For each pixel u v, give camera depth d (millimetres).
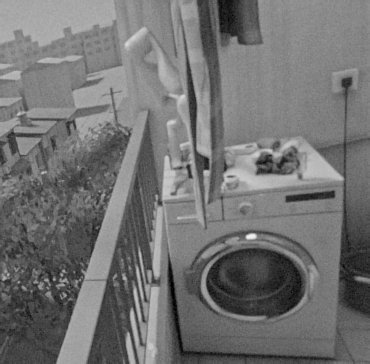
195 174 681
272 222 1494
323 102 1786
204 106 329
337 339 1757
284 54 1754
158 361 1234
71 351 614
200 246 1637
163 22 1855
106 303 733
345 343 1728
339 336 1768
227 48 1816
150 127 2093
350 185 1899
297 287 1546
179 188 1642
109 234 926
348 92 1738
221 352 1844
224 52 1827
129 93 2051
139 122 1834
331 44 1683
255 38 246
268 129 1909
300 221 1458
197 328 1826
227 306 1693
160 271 1658
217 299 1695
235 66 1838
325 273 1514
